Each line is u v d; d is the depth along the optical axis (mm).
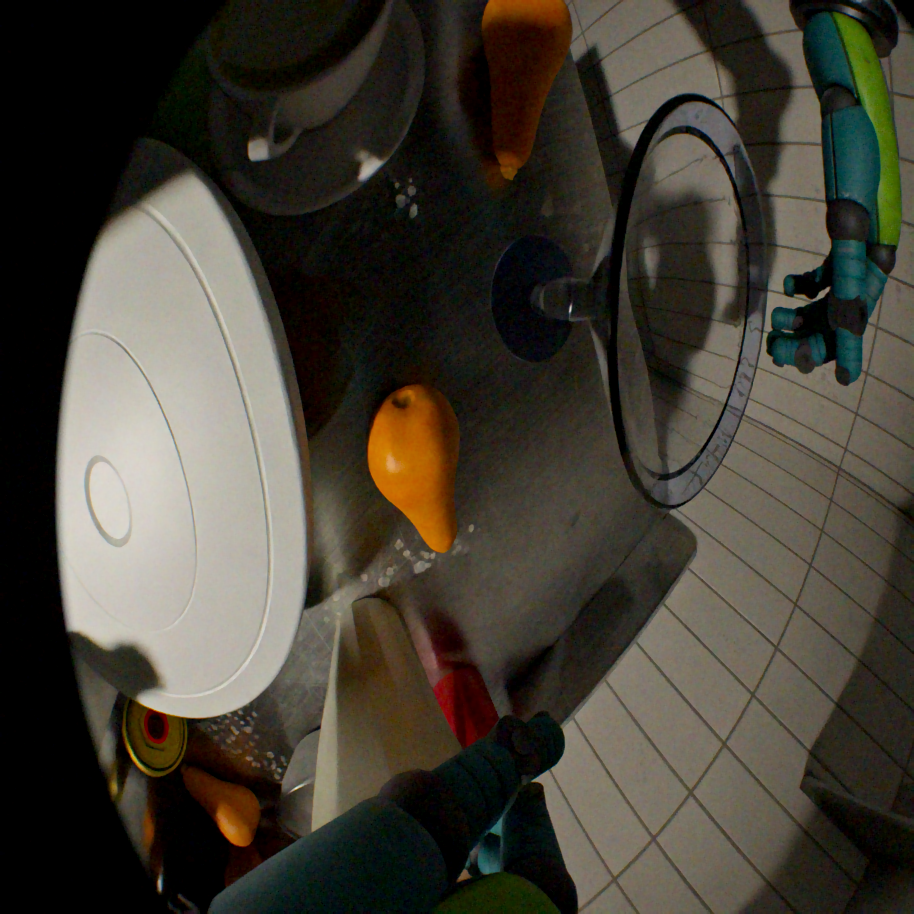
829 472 397
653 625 410
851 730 195
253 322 67
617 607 427
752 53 157
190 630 68
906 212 112
